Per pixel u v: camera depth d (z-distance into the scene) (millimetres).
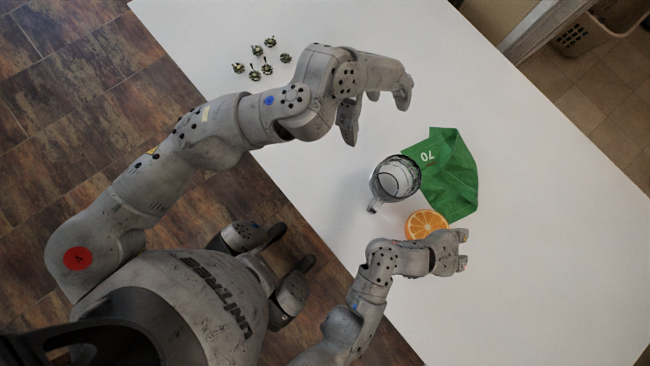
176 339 263
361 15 760
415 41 755
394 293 617
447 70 743
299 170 659
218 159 312
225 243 684
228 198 1409
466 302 624
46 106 1441
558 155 715
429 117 711
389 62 309
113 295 270
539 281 645
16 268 1278
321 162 667
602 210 692
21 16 1534
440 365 593
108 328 201
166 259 320
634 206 700
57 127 1423
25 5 1549
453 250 461
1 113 1417
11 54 1485
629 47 1782
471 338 609
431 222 589
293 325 1310
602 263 664
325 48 254
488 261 646
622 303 648
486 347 607
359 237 637
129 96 1483
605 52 1760
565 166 710
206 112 284
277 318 659
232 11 735
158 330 260
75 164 1391
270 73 701
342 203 650
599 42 1545
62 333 171
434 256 429
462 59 754
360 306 395
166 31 709
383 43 747
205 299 310
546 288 642
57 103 1448
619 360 621
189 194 1400
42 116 1429
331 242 630
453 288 628
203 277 333
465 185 665
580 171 710
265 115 259
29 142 1398
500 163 699
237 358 294
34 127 1415
